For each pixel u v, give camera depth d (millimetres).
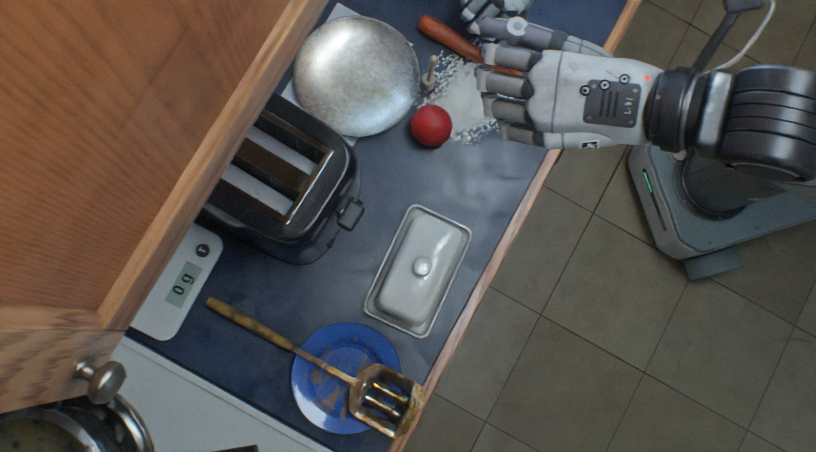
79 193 429
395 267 1057
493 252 1129
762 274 2104
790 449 2040
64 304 496
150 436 1054
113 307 572
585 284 2063
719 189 1733
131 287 578
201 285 1070
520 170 1148
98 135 413
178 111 506
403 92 1139
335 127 1118
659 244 1987
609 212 2097
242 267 1097
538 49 630
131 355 1068
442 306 1110
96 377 550
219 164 626
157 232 580
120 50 386
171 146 528
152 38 413
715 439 2029
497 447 1984
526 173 1148
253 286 1094
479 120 1154
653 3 2196
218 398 1068
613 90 600
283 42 615
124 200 499
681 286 2082
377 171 1132
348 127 1122
